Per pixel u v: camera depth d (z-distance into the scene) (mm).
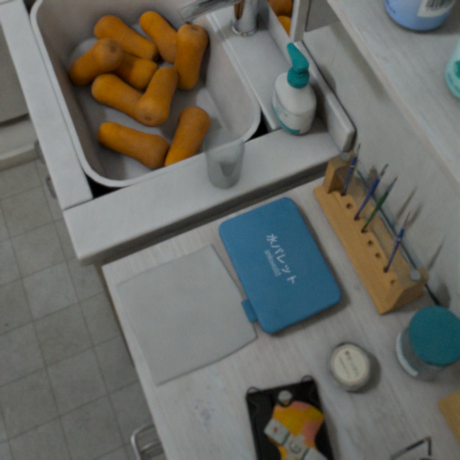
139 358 950
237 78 1228
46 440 1580
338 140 1128
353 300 1005
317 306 974
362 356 941
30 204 1899
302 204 1086
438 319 900
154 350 955
